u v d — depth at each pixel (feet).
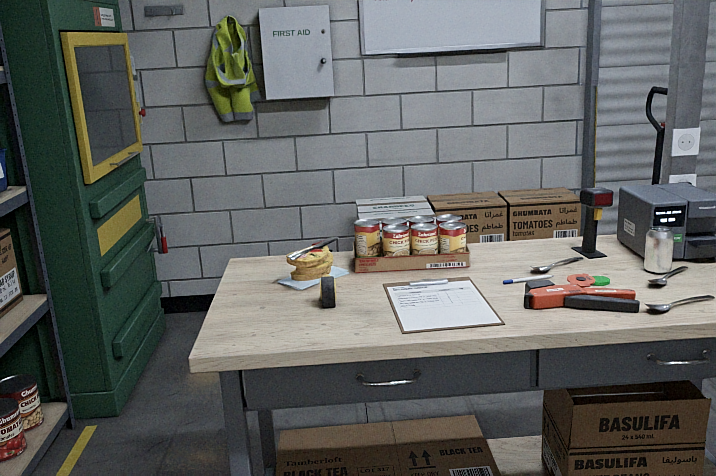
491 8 12.308
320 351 4.822
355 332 5.049
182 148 12.732
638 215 6.261
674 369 5.222
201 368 4.809
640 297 5.422
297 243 13.351
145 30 12.149
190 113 12.567
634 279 5.805
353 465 6.535
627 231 6.515
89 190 9.384
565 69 12.715
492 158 13.103
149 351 11.660
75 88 8.805
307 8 11.707
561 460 6.234
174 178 12.895
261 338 5.029
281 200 13.102
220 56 12.283
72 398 9.766
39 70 8.559
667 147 7.010
